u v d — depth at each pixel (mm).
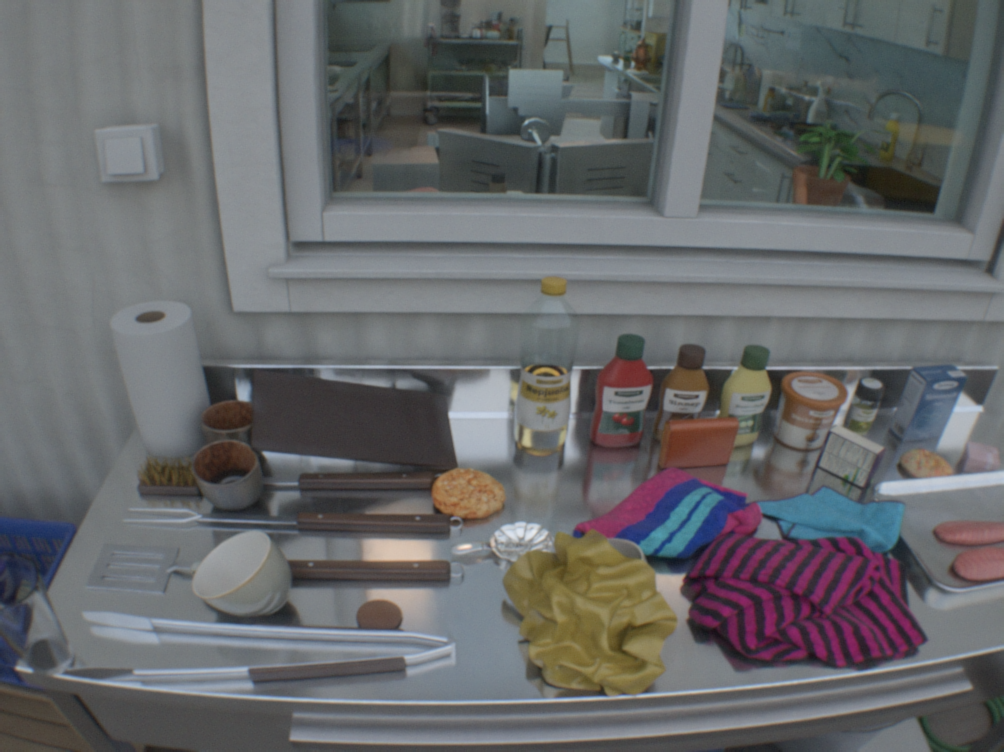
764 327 1216
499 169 2031
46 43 885
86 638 751
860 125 3470
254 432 961
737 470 1104
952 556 926
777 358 1267
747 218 1132
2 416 1220
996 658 790
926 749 1263
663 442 1089
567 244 1194
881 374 1218
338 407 1050
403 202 1110
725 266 1137
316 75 974
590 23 11955
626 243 1130
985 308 1194
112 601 808
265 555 775
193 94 949
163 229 1057
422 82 7415
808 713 778
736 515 955
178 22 896
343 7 6926
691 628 829
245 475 1009
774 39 4402
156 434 1044
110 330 1159
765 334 1222
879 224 1155
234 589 745
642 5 11816
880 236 1146
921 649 788
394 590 867
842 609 837
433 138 2097
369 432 1044
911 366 1218
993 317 1206
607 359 1243
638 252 1177
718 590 845
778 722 770
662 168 1104
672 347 1223
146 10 882
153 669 727
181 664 739
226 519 945
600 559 767
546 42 10521
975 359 1299
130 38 896
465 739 747
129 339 955
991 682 856
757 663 781
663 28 7232
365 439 1033
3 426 1230
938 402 1144
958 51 2192
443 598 860
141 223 1061
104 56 916
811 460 1131
